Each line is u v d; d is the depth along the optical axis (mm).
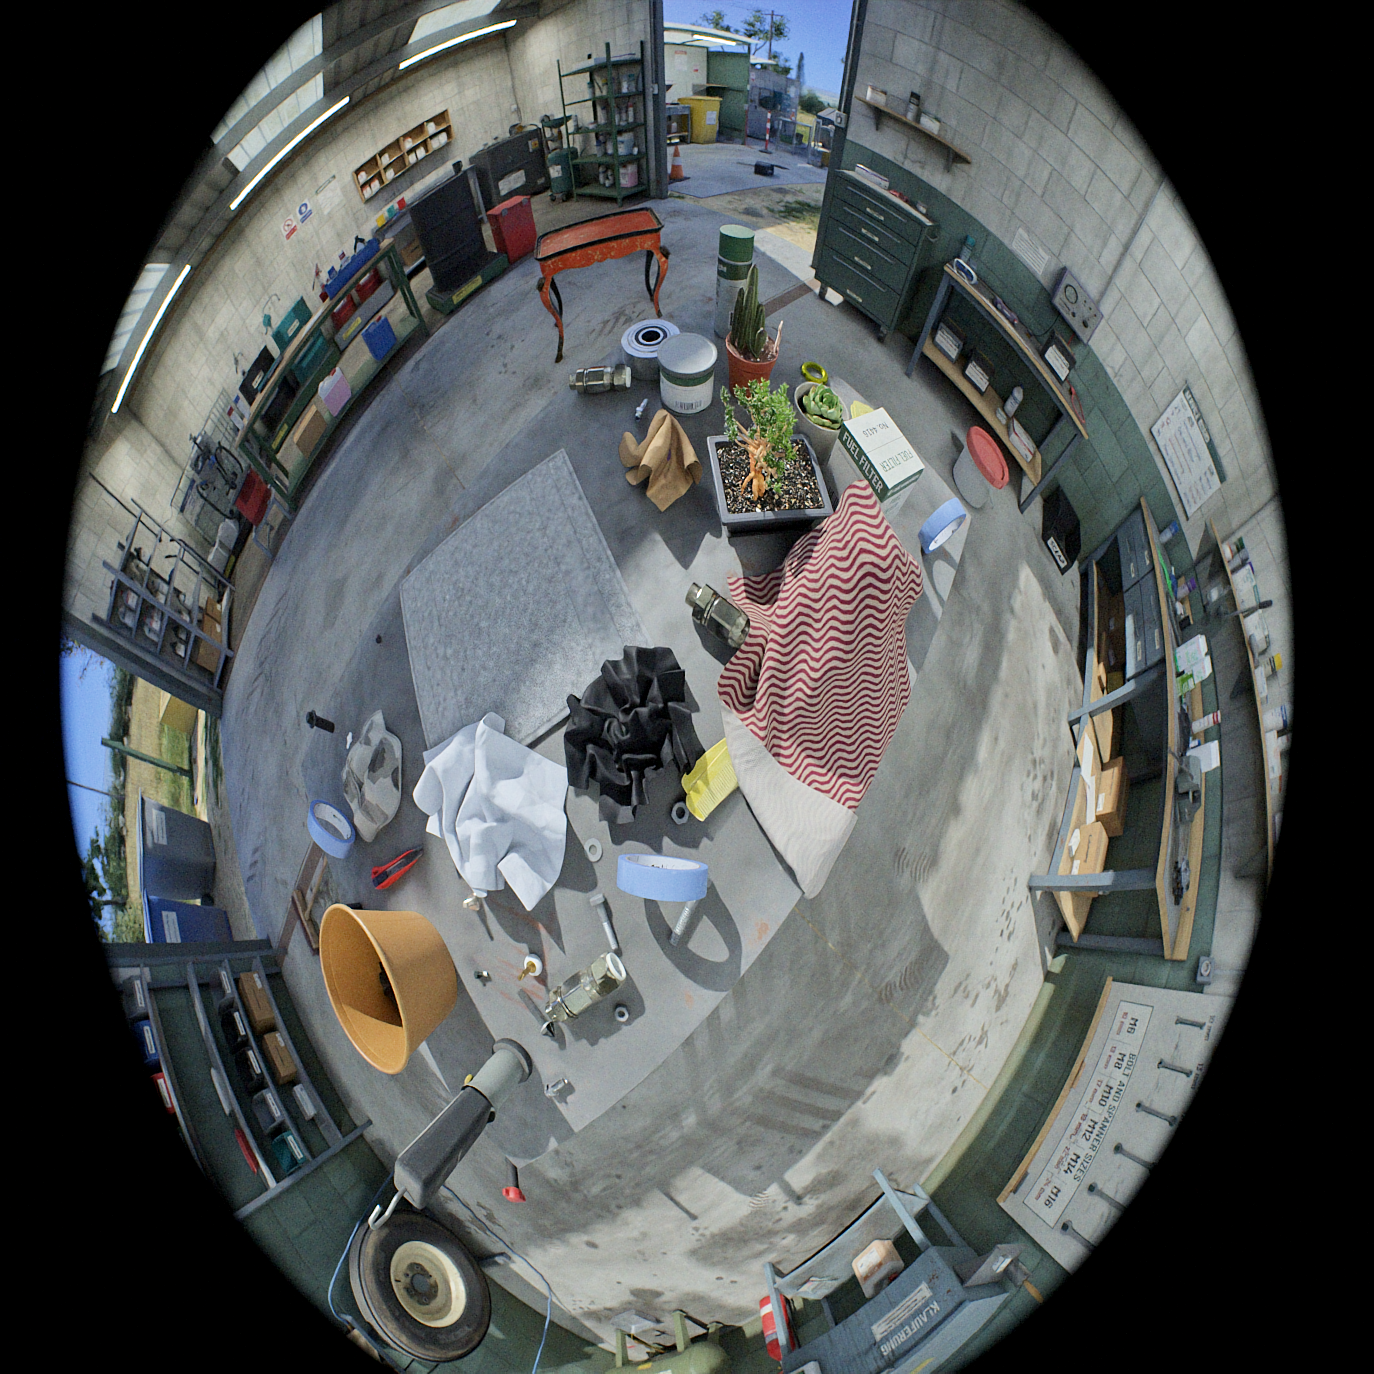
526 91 1689
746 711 447
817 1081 926
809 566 394
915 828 1171
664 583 493
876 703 402
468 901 369
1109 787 832
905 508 528
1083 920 747
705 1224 698
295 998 810
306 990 855
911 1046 919
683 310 660
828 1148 807
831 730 426
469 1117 184
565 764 438
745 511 461
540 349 1840
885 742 425
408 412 1802
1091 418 890
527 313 1985
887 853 1156
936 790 1201
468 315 2083
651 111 1715
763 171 3084
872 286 1602
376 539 1540
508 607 484
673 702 444
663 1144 867
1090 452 1018
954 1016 924
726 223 2392
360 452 1761
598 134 2155
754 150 3936
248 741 1226
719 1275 537
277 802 1146
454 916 384
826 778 427
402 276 1504
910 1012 969
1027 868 1059
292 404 2022
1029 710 1258
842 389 598
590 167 2635
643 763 427
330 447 1852
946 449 1651
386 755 410
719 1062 980
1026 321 1011
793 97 3934
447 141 1653
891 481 384
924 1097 816
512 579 494
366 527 1569
